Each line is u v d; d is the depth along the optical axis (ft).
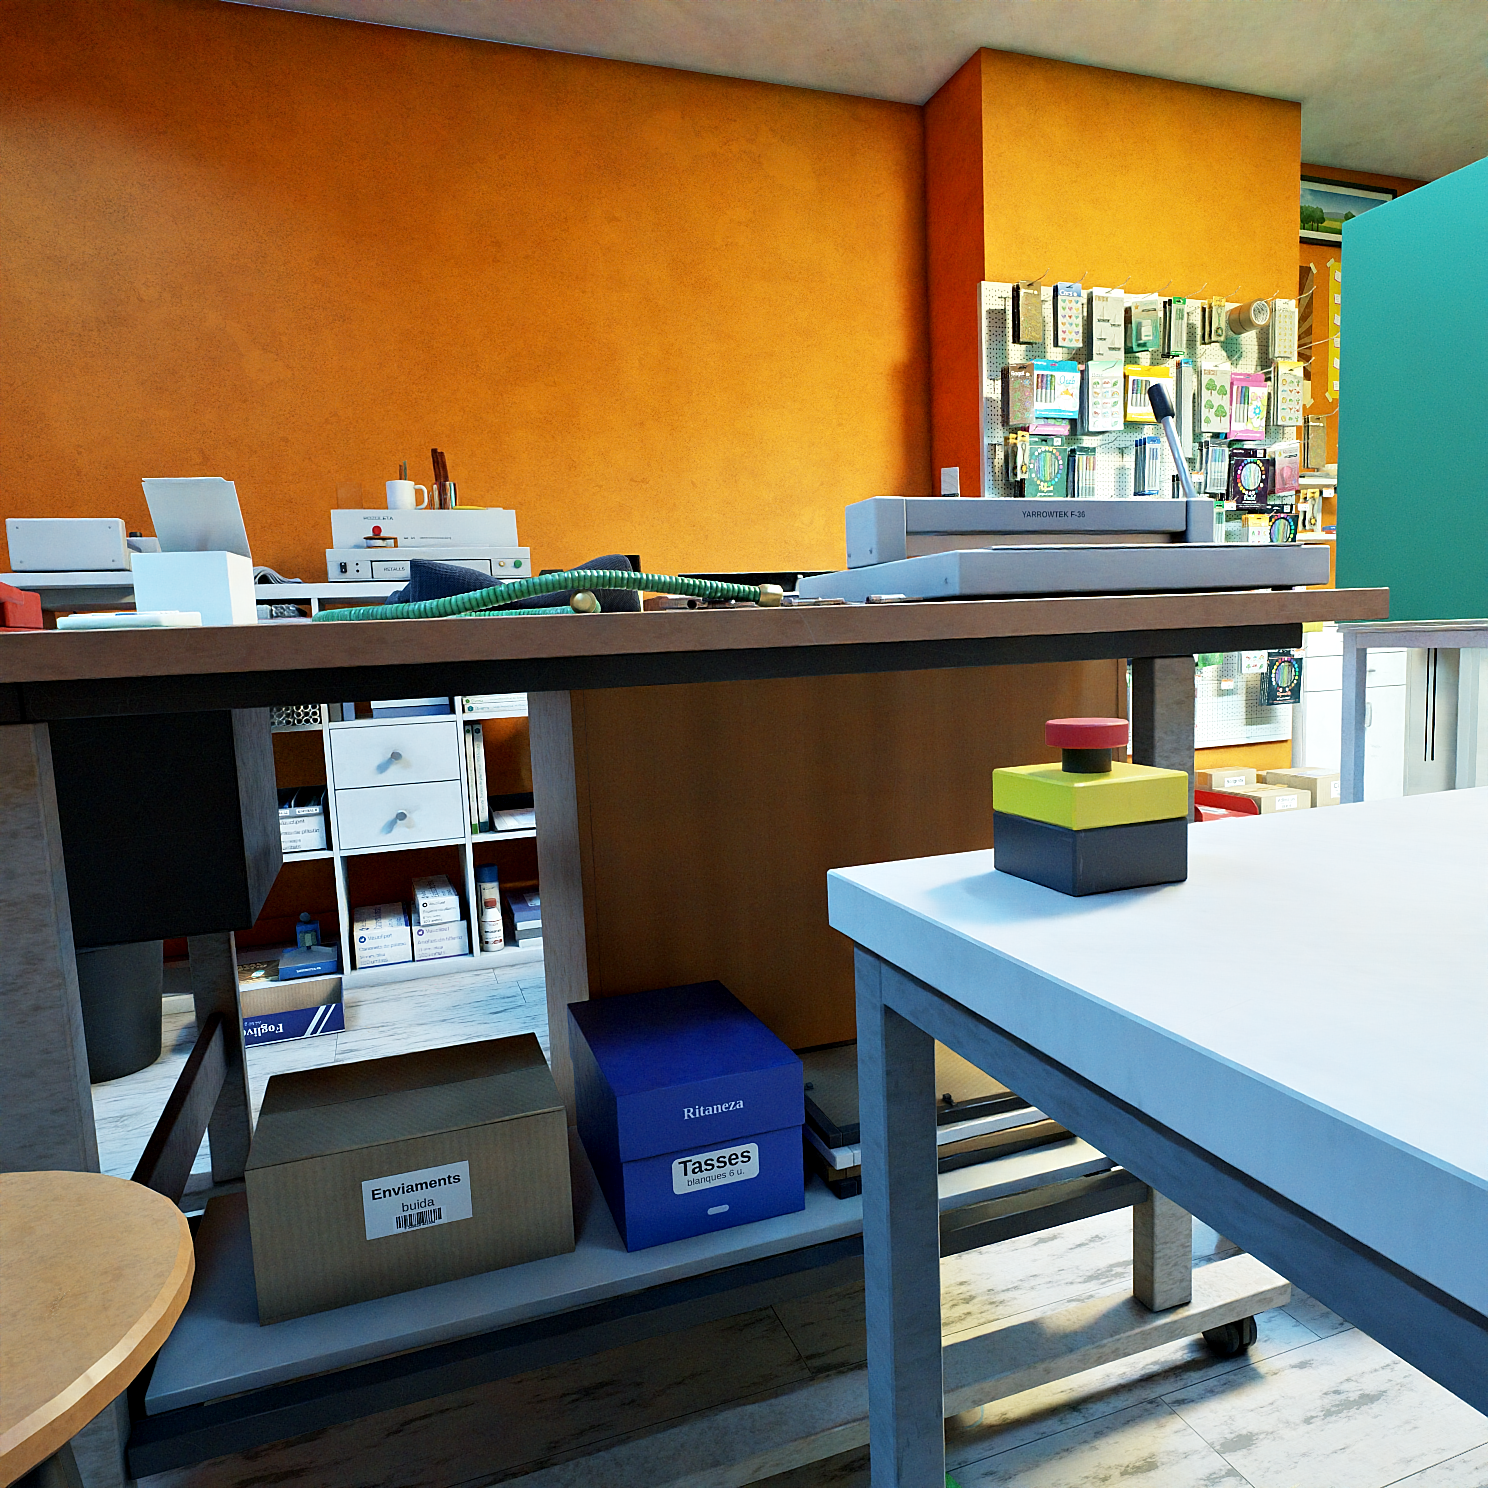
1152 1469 3.671
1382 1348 4.225
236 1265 3.506
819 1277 3.467
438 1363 3.066
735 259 12.052
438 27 10.673
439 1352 3.114
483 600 2.953
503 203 11.130
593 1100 3.847
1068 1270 4.824
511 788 11.714
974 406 12.118
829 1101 4.065
